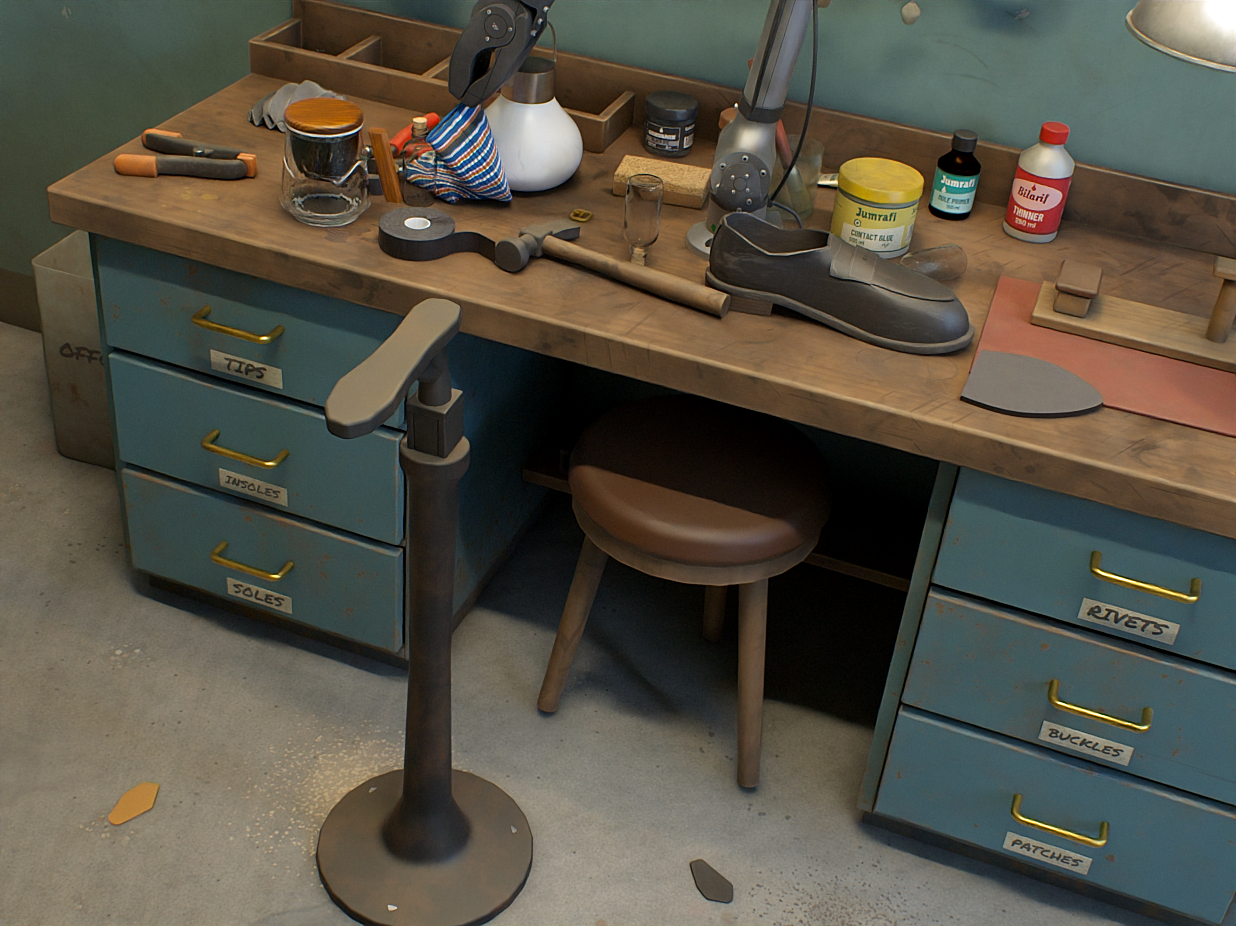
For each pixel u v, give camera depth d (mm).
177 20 2257
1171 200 1857
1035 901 1816
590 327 1595
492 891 1739
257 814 1826
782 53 1629
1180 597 1485
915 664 1685
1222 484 1448
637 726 2003
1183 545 1497
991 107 1896
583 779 1917
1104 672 1603
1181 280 1806
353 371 1315
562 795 1892
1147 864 1709
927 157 1938
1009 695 1661
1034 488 1523
